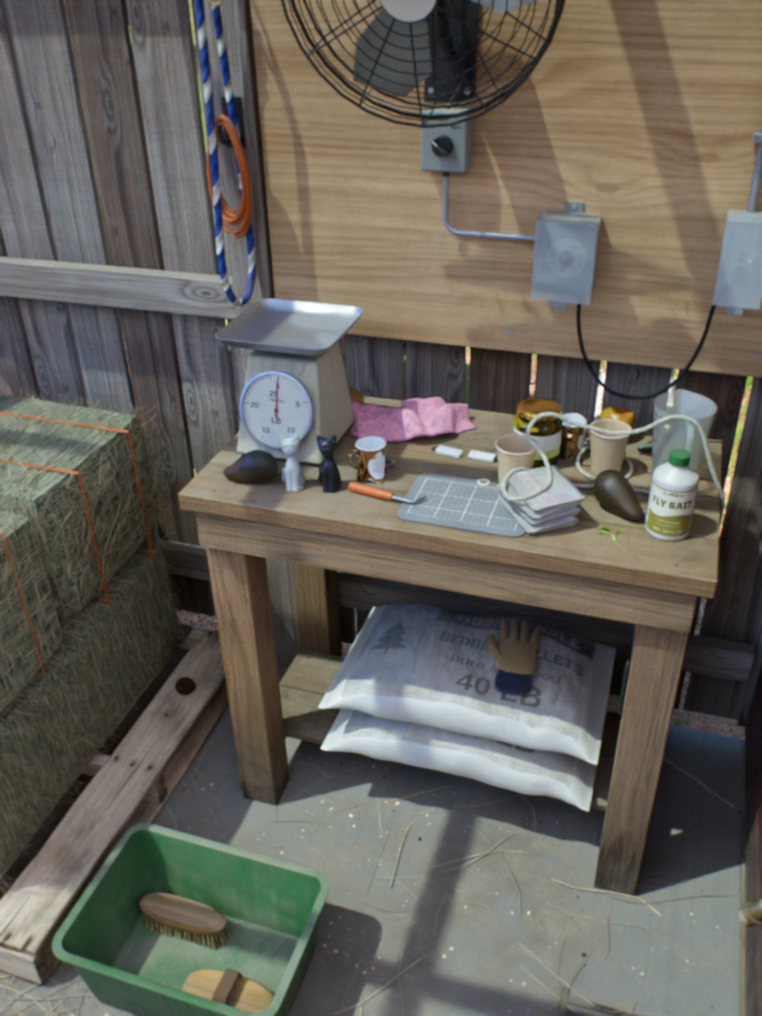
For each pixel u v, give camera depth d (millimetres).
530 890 2041
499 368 2078
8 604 1815
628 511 1647
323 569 2330
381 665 2085
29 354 2495
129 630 2282
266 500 1750
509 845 2143
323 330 1838
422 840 2159
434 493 1753
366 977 1876
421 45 1540
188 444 2485
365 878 2075
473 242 1861
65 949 1747
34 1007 1833
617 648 2301
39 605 1911
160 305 2195
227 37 1794
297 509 1721
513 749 2034
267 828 2196
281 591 2525
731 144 1623
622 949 1917
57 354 2454
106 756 2258
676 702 2413
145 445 2269
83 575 2081
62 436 2133
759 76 1556
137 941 1948
